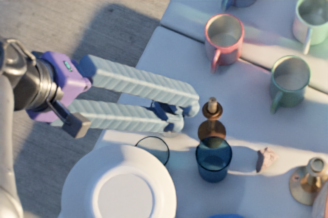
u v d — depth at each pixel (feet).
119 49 9.208
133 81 4.130
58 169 8.808
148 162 5.162
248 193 6.166
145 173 5.005
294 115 6.341
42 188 8.750
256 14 6.609
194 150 6.281
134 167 5.001
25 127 8.963
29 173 8.804
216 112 5.883
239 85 6.429
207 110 5.890
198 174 6.222
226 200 6.155
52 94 3.760
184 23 6.604
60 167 8.814
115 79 4.024
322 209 5.508
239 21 6.252
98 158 5.159
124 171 4.988
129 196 4.981
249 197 6.156
